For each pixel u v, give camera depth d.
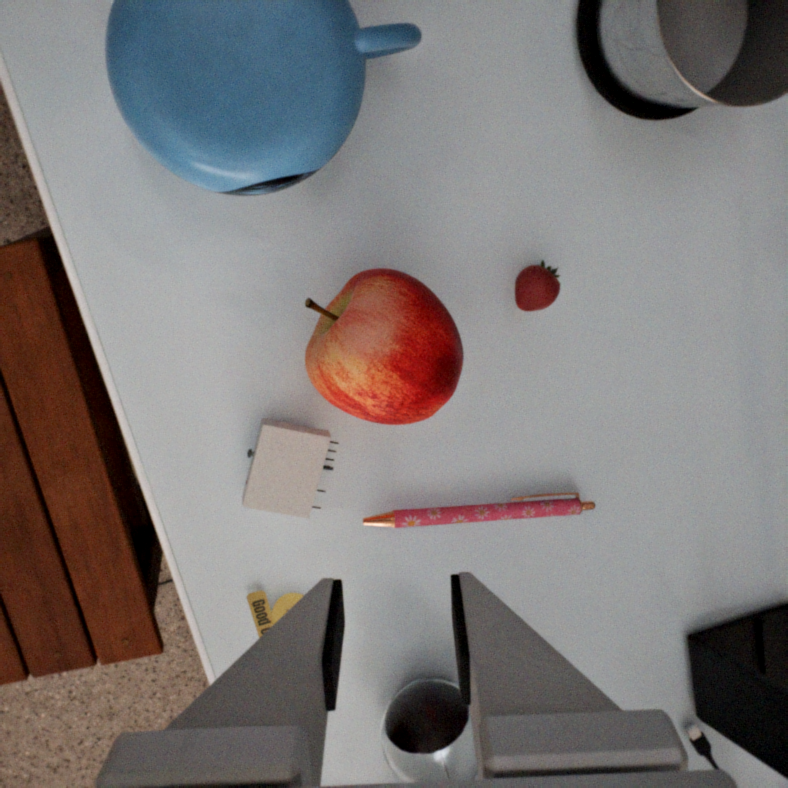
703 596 0.549
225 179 0.352
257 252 0.424
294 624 0.173
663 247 0.472
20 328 0.697
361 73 0.355
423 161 0.429
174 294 0.421
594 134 0.445
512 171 0.441
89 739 1.316
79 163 0.395
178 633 1.297
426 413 0.401
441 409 0.471
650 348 0.488
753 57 0.417
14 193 1.072
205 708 0.144
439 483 0.484
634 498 0.516
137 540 0.969
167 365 0.430
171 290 0.420
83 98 0.387
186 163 0.347
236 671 0.156
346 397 0.385
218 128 0.339
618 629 0.542
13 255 0.680
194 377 0.435
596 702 0.141
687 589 0.544
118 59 0.331
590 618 0.534
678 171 0.461
